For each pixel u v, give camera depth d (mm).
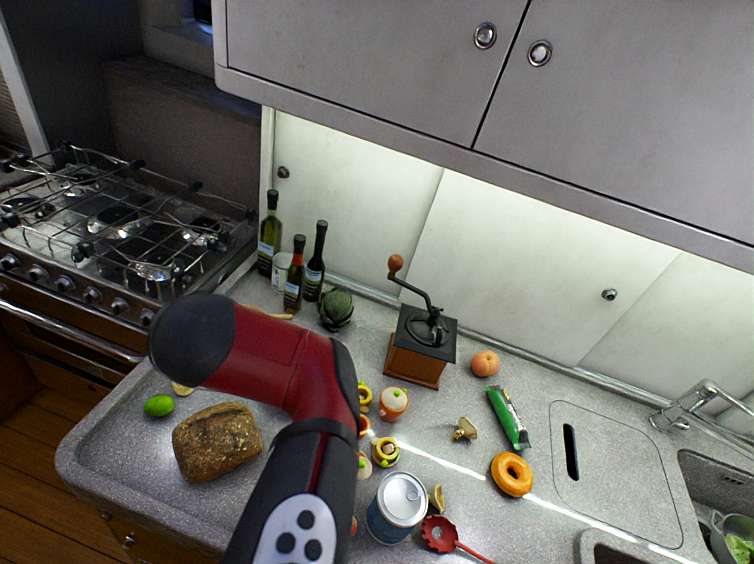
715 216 703
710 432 1016
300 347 369
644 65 606
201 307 351
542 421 1097
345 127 802
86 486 717
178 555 896
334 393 346
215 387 363
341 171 1095
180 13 1540
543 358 1256
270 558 237
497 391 1076
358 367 1092
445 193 1022
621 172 705
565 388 1211
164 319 343
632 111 646
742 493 1173
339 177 1108
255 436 830
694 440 1172
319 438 308
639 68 610
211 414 810
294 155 1108
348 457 310
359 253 1249
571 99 660
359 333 1187
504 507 893
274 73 778
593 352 1215
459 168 785
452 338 1053
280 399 366
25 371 1637
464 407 1072
